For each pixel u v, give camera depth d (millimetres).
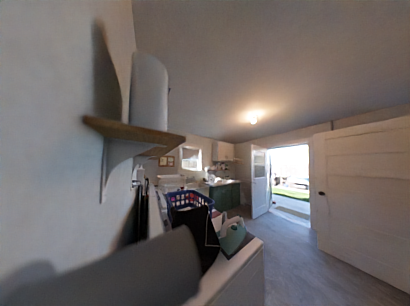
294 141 2175
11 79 87
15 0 88
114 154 285
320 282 1018
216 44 672
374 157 1100
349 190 1230
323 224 1400
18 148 94
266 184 2620
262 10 523
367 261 1109
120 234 483
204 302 302
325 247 1377
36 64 106
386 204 1030
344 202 1254
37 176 111
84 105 184
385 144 1045
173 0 496
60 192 141
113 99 324
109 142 279
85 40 180
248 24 575
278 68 829
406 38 626
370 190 1113
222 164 3125
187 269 133
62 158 142
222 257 450
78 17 161
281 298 889
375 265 1069
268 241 1567
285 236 1686
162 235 169
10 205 90
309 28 588
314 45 669
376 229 1076
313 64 793
